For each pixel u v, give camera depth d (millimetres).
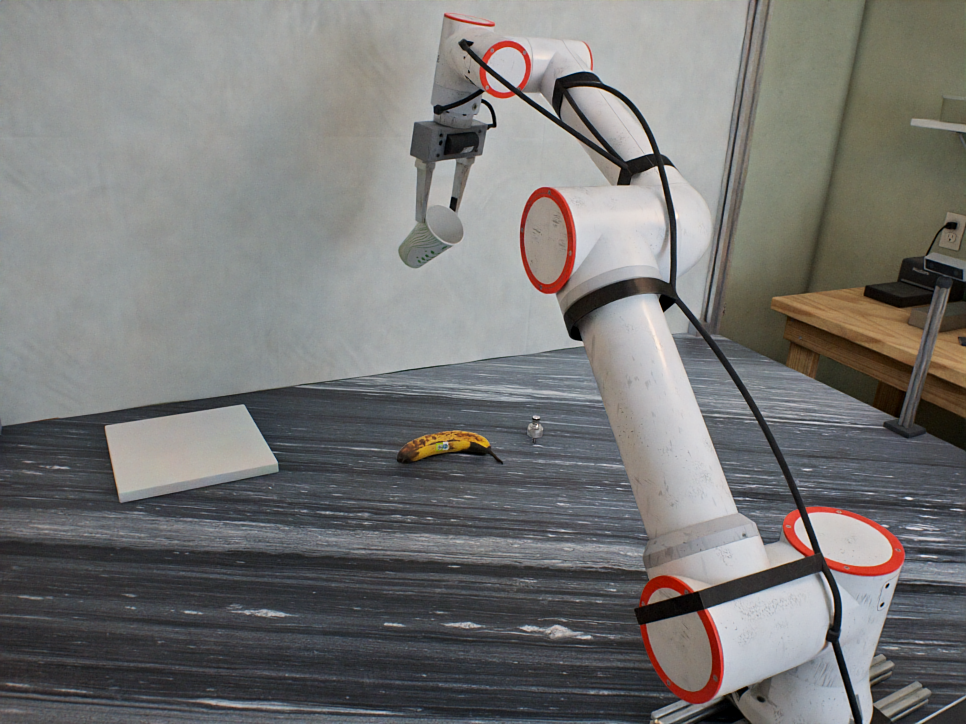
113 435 1328
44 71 1221
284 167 1454
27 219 1283
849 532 787
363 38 1436
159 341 1459
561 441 1455
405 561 1087
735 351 1974
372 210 1561
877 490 1351
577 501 1262
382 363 1694
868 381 2837
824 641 720
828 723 777
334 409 1522
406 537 1140
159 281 1420
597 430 1507
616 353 790
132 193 1348
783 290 2974
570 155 1734
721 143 1921
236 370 1544
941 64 2450
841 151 2823
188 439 1333
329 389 1608
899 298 2244
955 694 904
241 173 1419
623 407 780
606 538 1169
